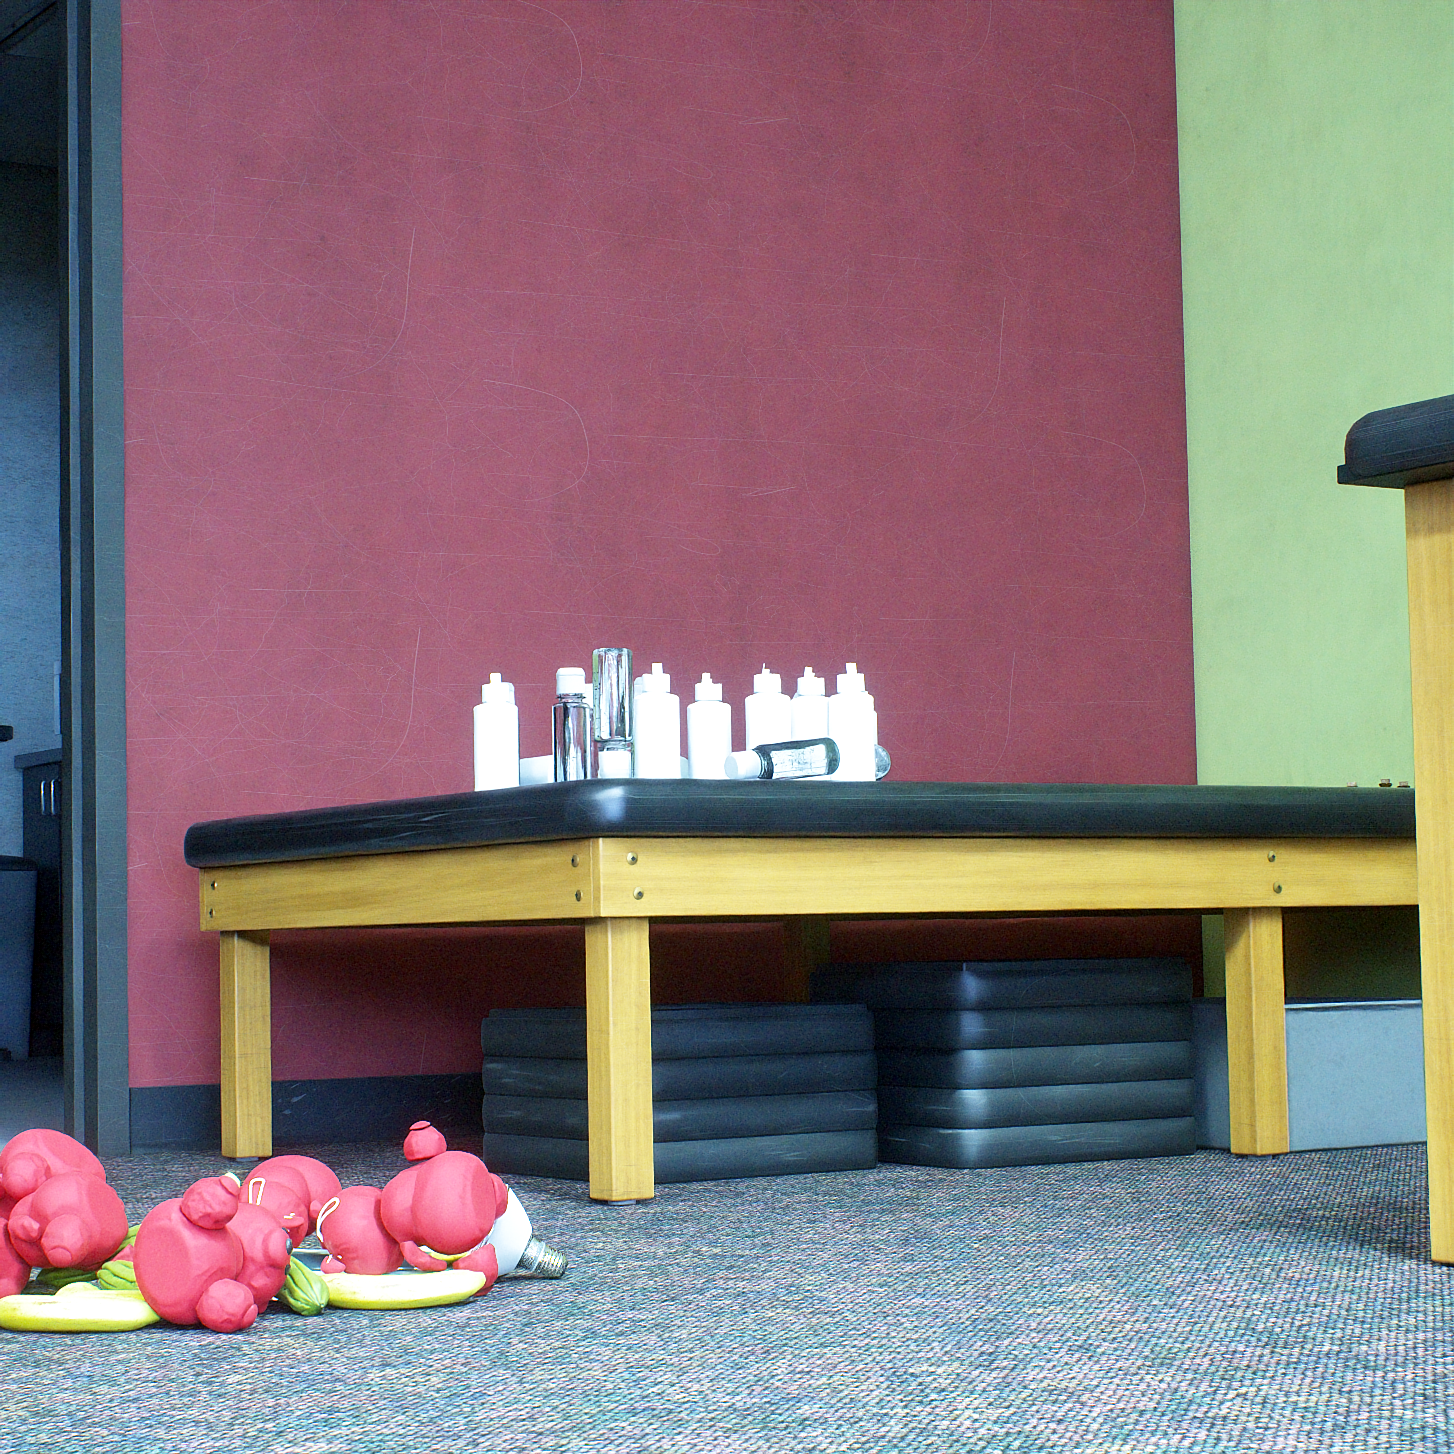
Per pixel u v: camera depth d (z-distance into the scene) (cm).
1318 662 562.9
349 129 503.7
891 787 377.4
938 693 558.9
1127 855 399.2
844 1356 225.0
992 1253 296.5
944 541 562.0
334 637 496.2
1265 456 575.8
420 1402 206.5
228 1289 245.9
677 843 363.4
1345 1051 427.0
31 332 966.5
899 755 553.4
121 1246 274.9
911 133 564.2
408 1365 225.0
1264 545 575.6
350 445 500.0
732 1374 216.8
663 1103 391.5
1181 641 590.2
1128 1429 189.1
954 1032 406.7
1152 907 400.9
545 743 515.3
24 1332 249.5
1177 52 598.8
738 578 537.8
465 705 507.8
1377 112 553.0
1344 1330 233.9
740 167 543.8
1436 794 277.6
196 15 490.7
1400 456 272.7
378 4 508.1
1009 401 572.1
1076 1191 366.6
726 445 538.3
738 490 539.0
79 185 482.5
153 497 481.4
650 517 529.1
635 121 532.9
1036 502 573.8
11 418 961.1
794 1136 402.1
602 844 358.0
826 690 546.0
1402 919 544.0
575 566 520.7
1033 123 579.5
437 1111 499.7
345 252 501.8
